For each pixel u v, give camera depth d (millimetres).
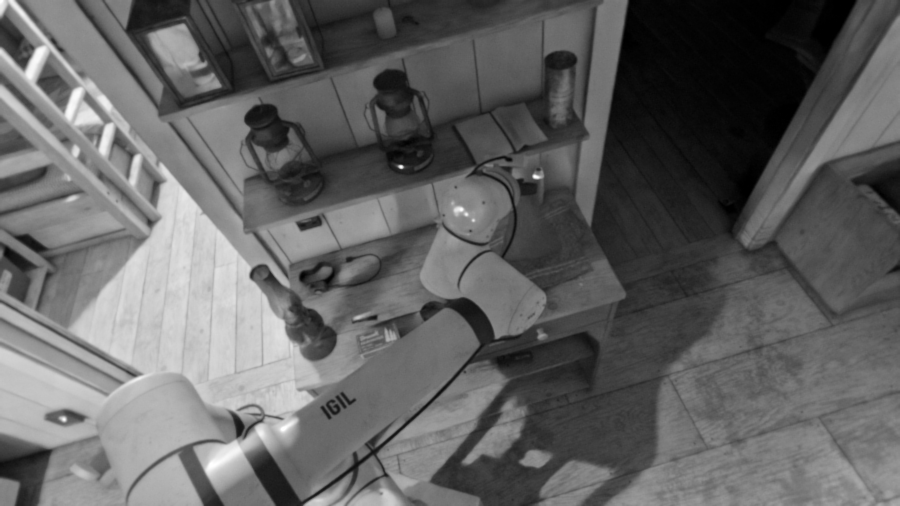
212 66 902
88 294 2825
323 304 1540
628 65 3335
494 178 890
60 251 3029
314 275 1610
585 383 2054
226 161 1277
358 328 1475
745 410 1980
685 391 2056
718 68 3191
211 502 589
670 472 1890
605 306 1475
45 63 3376
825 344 2086
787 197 2077
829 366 2032
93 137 2858
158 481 603
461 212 846
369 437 715
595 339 1765
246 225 1228
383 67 1173
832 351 2065
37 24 3532
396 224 1634
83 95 2664
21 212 2694
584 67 1315
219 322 2585
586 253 1513
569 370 2096
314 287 1538
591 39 1246
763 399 1995
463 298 840
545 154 1542
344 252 1648
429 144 1259
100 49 975
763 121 2870
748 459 1878
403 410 743
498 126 1303
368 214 1564
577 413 2066
